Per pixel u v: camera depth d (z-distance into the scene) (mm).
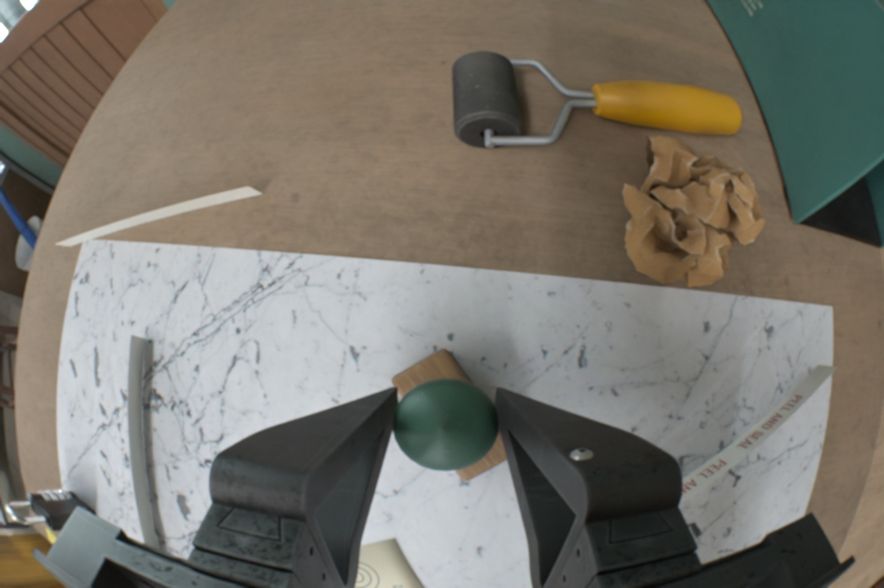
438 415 112
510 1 245
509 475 168
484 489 167
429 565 158
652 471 65
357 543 91
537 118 213
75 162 251
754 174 195
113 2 332
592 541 58
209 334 196
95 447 183
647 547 54
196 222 215
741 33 198
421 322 189
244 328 195
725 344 173
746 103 209
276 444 78
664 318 179
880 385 149
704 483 144
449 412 113
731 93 212
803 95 147
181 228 215
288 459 71
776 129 186
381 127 219
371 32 244
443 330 187
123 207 226
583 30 232
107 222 225
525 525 98
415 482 170
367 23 248
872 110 89
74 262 221
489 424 114
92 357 199
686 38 227
